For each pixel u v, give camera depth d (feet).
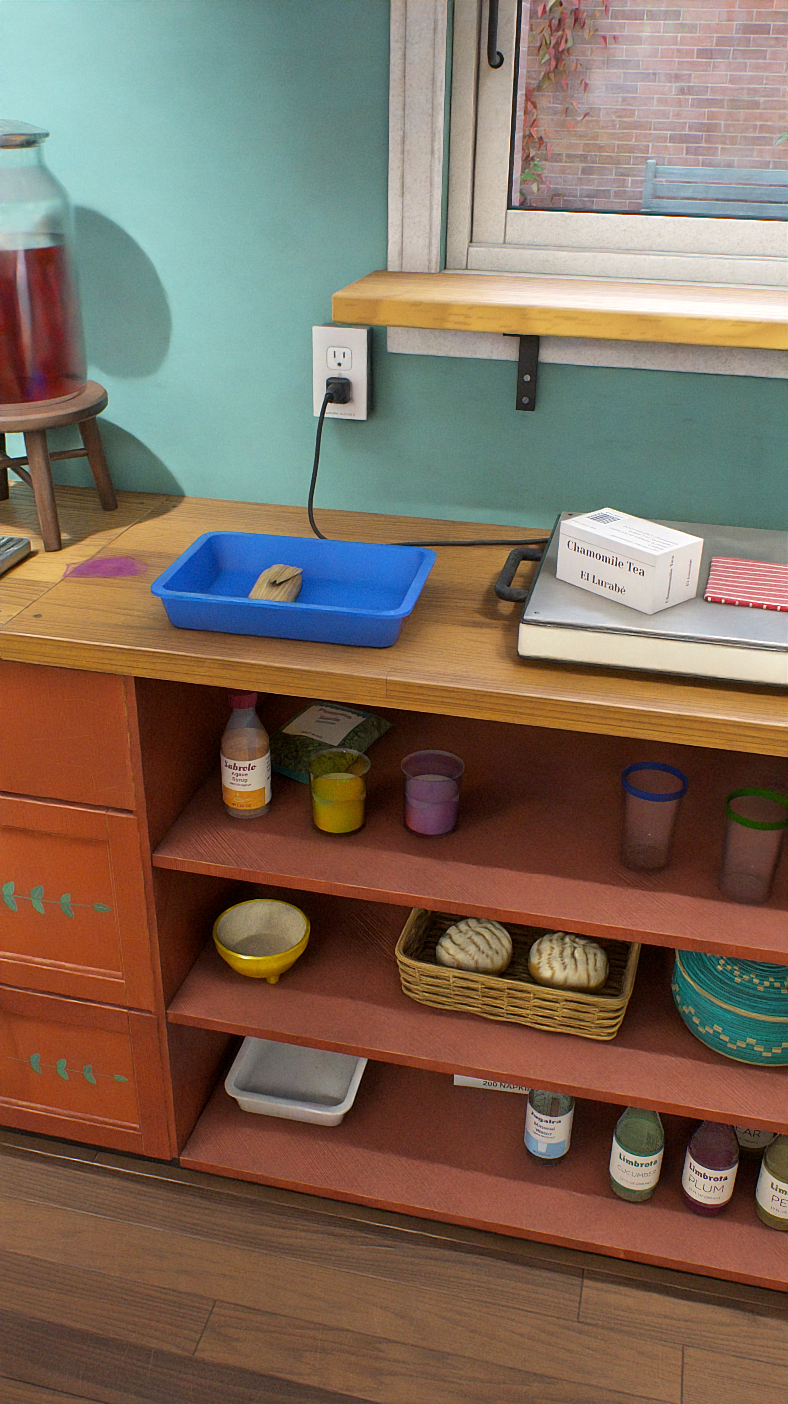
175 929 5.131
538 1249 5.499
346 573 4.790
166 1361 4.996
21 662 4.494
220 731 5.384
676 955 5.026
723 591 4.238
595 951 5.227
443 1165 5.502
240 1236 5.539
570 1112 5.383
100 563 4.974
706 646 3.967
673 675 4.135
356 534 5.324
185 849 4.799
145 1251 5.460
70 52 5.014
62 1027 5.347
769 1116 4.654
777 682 3.964
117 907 4.917
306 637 4.308
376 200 4.993
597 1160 5.538
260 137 4.989
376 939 5.569
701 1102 4.714
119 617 4.501
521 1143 5.620
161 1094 5.345
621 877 4.673
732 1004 4.759
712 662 3.985
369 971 5.372
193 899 5.303
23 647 4.387
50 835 4.870
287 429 5.521
